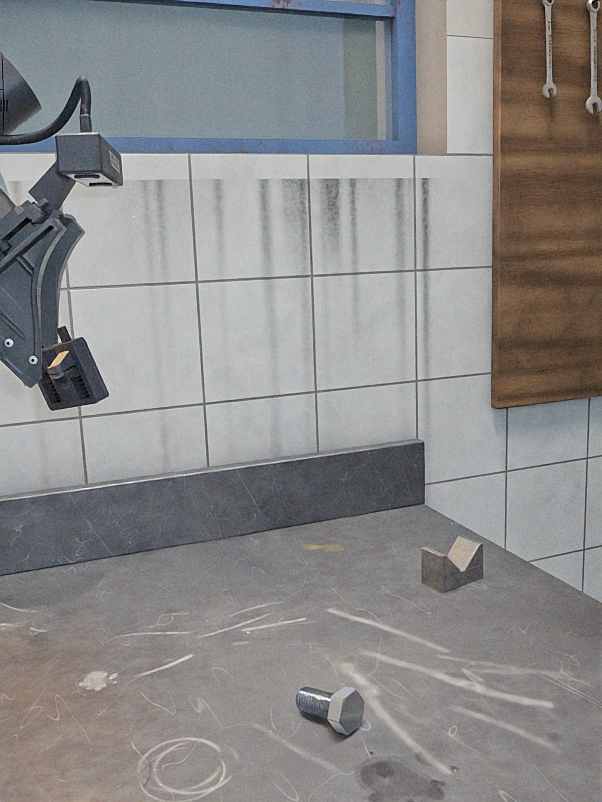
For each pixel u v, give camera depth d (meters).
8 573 0.908
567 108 1.085
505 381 1.122
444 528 1.004
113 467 0.955
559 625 0.741
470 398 1.126
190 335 0.963
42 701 0.646
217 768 0.555
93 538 0.938
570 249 1.125
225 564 0.916
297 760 0.560
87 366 0.592
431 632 0.738
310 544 0.968
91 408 0.934
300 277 1.002
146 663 0.701
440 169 1.049
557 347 1.146
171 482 0.962
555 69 1.068
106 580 0.883
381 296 1.048
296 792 0.527
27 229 0.592
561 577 1.245
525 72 1.051
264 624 0.766
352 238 1.019
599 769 0.537
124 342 0.935
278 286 0.993
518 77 1.049
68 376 0.606
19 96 0.575
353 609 0.791
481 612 0.773
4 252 0.576
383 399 1.075
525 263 1.101
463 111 1.047
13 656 0.722
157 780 0.544
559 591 0.812
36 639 0.752
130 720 0.616
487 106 1.059
